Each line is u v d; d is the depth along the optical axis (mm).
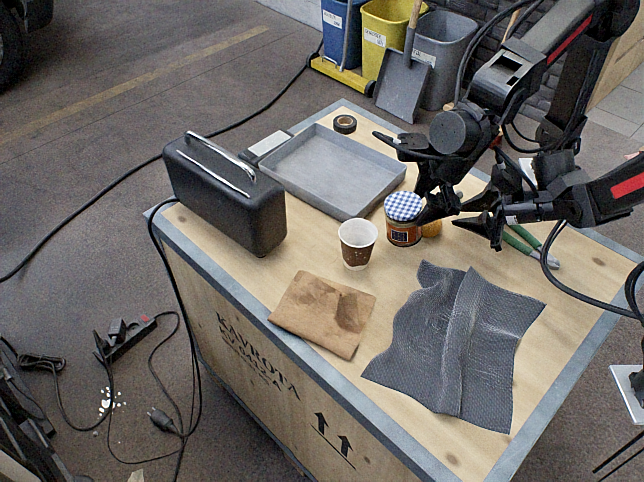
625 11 757
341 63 2636
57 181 2150
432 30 2496
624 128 2423
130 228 1962
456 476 677
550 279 792
